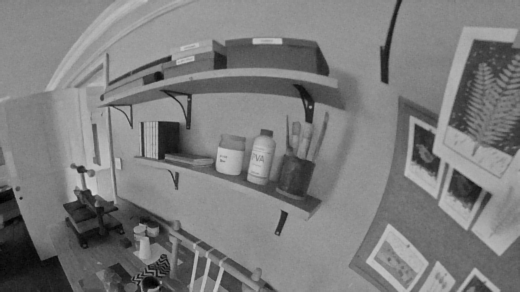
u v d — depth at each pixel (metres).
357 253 0.360
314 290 0.530
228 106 0.503
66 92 1.322
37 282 1.953
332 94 0.184
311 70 0.168
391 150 0.173
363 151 0.251
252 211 0.631
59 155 1.706
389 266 0.278
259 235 0.647
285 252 0.583
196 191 0.813
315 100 0.274
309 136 0.278
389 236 0.262
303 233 0.503
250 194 0.428
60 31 0.549
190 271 0.782
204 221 0.853
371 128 0.195
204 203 0.806
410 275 0.213
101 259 0.895
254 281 0.426
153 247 0.971
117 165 1.268
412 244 0.196
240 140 0.443
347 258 0.402
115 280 0.678
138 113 0.867
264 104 0.409
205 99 0.551
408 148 0.116
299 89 0.236
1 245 2.582
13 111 1.149
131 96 0.622
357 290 0.394
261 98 0.404
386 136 0.166
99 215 0.908
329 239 0.436
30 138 1.424
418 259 0.181
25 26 0.309
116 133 1.124
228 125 0.544
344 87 0.188
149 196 1.131
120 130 1.072
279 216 0.552
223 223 0.767
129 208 1.314
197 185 0.792
